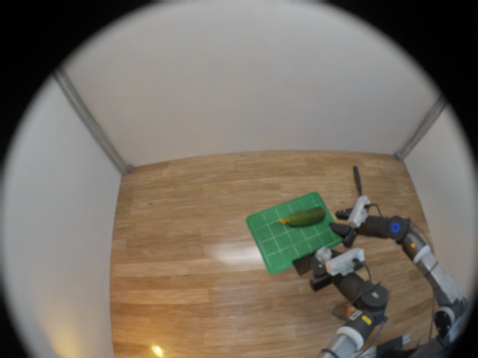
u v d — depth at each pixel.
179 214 0.782
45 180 0.390
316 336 0.631
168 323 0.656
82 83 0.407
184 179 0.832
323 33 0.358
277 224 0.759
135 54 0.383
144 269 0.717
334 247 0.729
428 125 0.589
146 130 0.679
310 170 0.834
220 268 0.716
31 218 0.341
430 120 0.560
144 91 0.517
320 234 0.743
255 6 0.295
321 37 0.372
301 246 0.731
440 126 0.530
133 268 0.719
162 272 0.714
